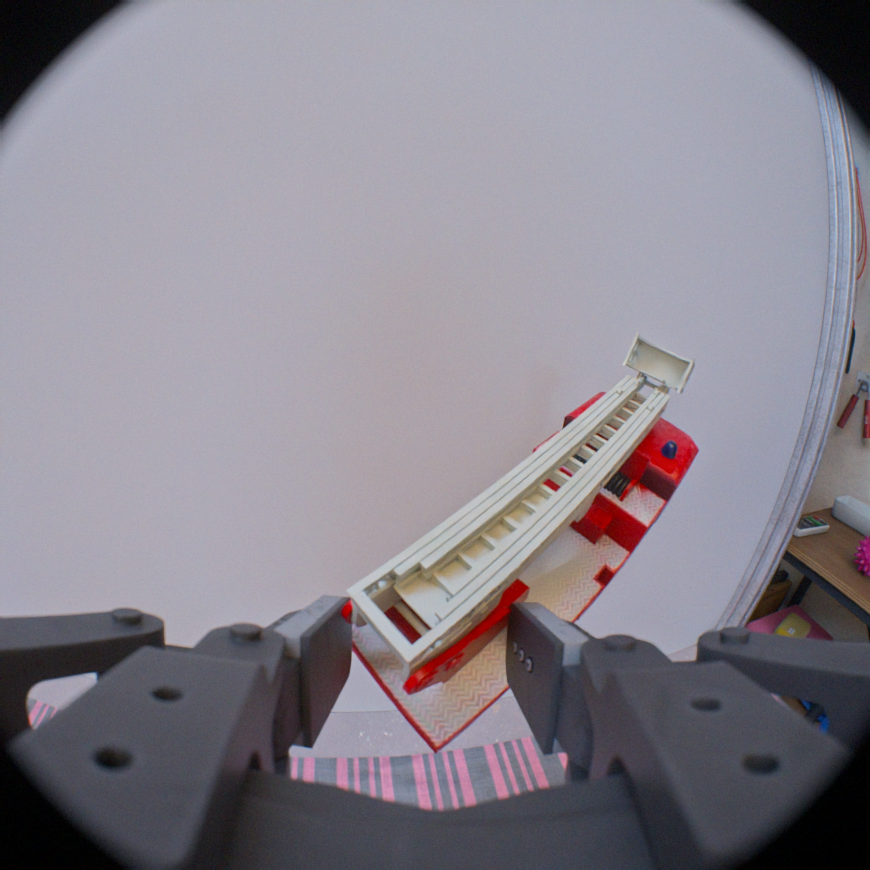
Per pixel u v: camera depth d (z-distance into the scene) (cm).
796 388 29.0
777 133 19.6
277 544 24.8
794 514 31.5
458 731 7.3
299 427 22.4
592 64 16.9
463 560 7.9
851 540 43.8
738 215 22.0
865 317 51.6
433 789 24.9
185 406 20.7
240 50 13.7
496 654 8.8
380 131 17.4
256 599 26.1
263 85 15.1
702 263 23.0
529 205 20.1
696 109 18.6
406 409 23.2
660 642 38.1
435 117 17.5
